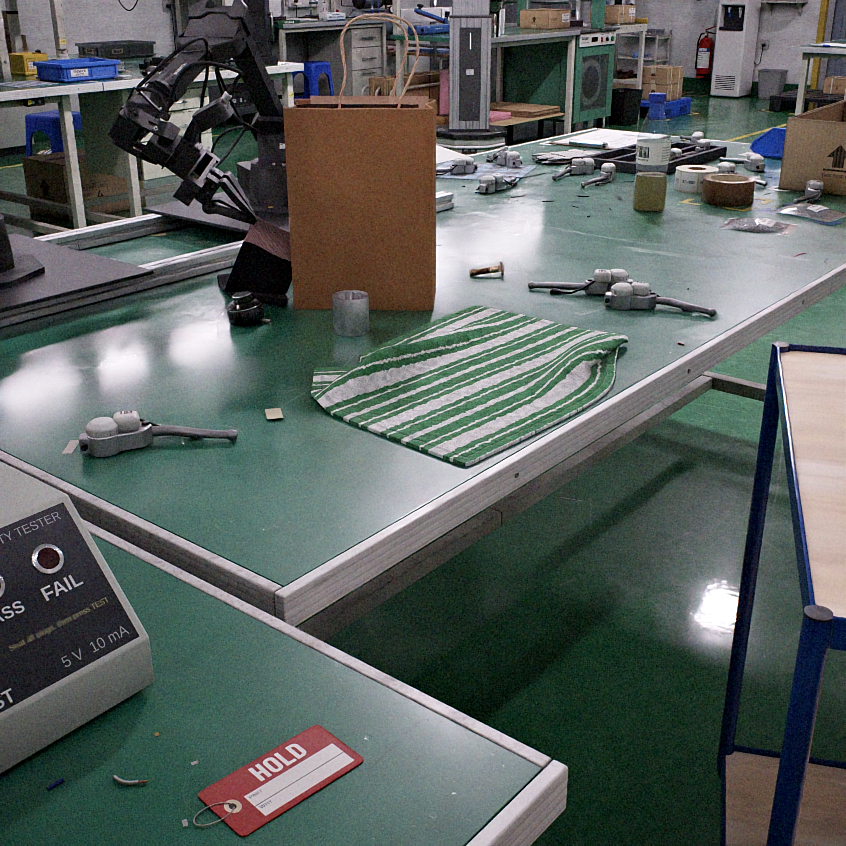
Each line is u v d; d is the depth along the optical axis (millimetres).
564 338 1390
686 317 1485
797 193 2287
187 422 1148
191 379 1268
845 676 2033
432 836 602
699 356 1351
